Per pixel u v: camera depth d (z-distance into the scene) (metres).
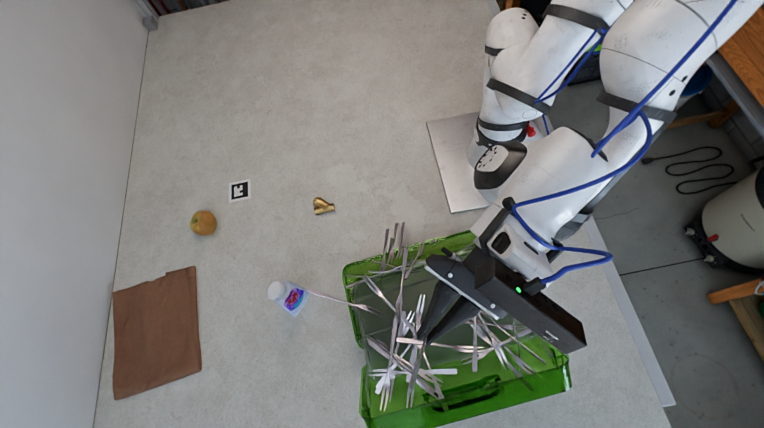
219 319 0.971
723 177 1.843
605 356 0.832
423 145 1.112
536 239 0.427
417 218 1.019
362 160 1.116
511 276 0.353
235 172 1.153
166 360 0.933
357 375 0.877
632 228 1.801
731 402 1.478
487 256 0.464
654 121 0.471
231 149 1.191
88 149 1.056
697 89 1.752
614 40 0.452
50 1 1.026
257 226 1.068
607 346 0.839
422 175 1.071
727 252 1.599
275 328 0.944
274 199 1.098
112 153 1.147
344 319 0.933
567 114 2.102
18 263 0.801
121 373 0.929
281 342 0.928
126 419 0.898
